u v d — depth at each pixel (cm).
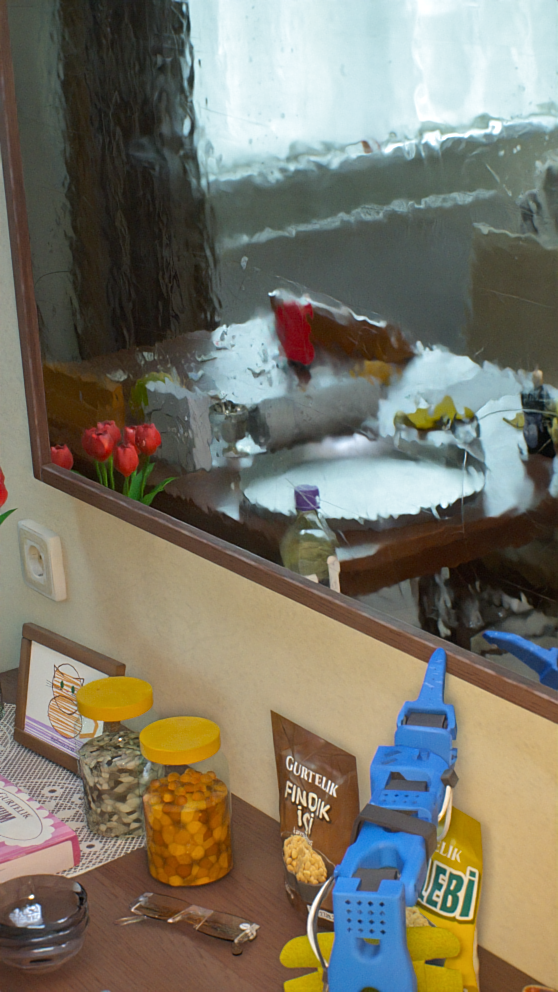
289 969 186.1
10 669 264.3
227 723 219.2
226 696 218.0
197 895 200.3
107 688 211.9
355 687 196.4
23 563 249.7
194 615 219.8
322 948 168.7
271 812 215.7
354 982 149.1
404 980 147.9
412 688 188.3
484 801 182.7
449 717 168.9
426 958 167.6
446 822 165.2
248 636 211.2
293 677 205.6
